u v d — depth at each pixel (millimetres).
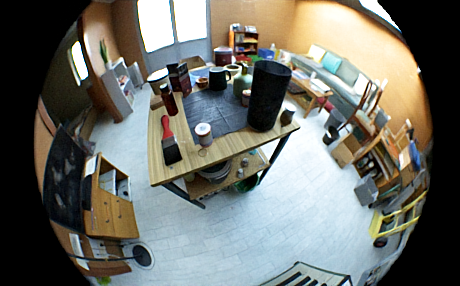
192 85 563
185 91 490
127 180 914
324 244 669
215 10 1575
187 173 325
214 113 448
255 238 781
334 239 673
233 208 926
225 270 615
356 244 545
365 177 851
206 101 490
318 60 1991
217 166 499
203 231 806
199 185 611
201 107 468
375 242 384
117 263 343
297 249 691
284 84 262
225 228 830
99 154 574
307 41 2204
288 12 1894
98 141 1257
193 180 625
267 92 283
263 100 306
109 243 431
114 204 559
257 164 687
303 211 887
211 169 491
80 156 415
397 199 402
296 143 1306
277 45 2797
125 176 906
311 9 1389
